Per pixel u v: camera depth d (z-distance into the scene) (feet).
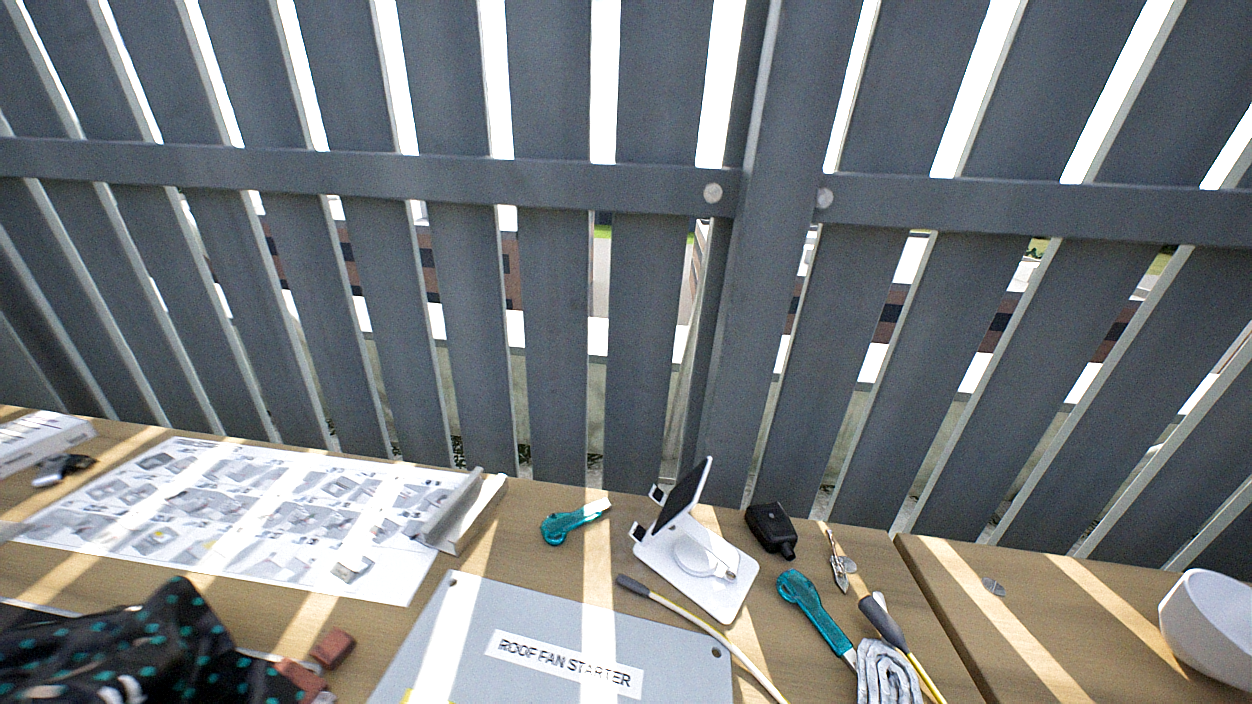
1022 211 1.221
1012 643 1.044
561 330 1.743
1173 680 0.981
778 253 1.189
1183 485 1.617
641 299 1.628
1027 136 1.221
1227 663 0.905
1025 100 1.186
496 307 1.743
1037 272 1.405
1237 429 1.493
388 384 2.020
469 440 2.099
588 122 1.388
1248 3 1.038
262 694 0.800
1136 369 1.457
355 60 1.411
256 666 0.833
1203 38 1.077
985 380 1.580
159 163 1.586
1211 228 1.169
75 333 2.202
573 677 0.925
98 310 2.126
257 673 0.824
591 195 1.391
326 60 1.426
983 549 1.302
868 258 1.434
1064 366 1.490
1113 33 1.098
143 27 1.471
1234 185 1.206
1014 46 1.141
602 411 5.133
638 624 1.037
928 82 1.202
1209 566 1.756
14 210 1.911
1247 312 1.329
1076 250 1.328
